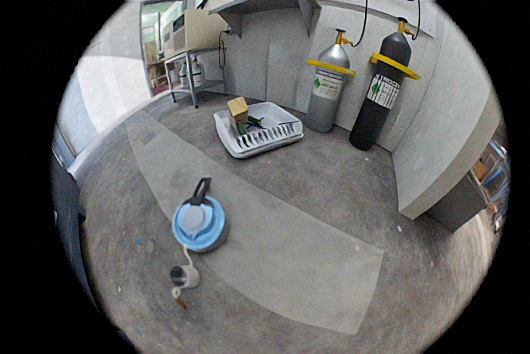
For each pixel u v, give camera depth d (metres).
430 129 0.392
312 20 0.526
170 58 0.807
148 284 0.205
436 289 0.177
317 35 0.600
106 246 0.199
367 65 0.587
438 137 0.323
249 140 0.679
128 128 0.844
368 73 0.620
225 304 0.246
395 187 0.608
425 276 0.252
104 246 0.192
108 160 0.519
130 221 0.330
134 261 0.235
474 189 0.199
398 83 0.430
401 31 0.242
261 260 0.358
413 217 0.456
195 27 0.531
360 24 0.407
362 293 0.277
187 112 1.003
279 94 1.081
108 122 0.960
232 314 0.228
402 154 0.665
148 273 0.233
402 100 0.588
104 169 0.456
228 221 0.432
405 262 0.327
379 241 0.406
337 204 0.517
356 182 0.607
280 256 0.372
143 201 0.409
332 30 0.529
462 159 0.186
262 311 0.248
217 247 0.365
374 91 0.540
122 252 0.231
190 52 0.664
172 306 0.189
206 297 0.248
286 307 0.261
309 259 0.369
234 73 1.130
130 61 0.794
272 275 0.329
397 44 0.289
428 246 0.351
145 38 1.531
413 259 0.327
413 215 0.451
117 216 0.315
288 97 1.061
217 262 0.332
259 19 0.638
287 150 0.715
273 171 0.606
